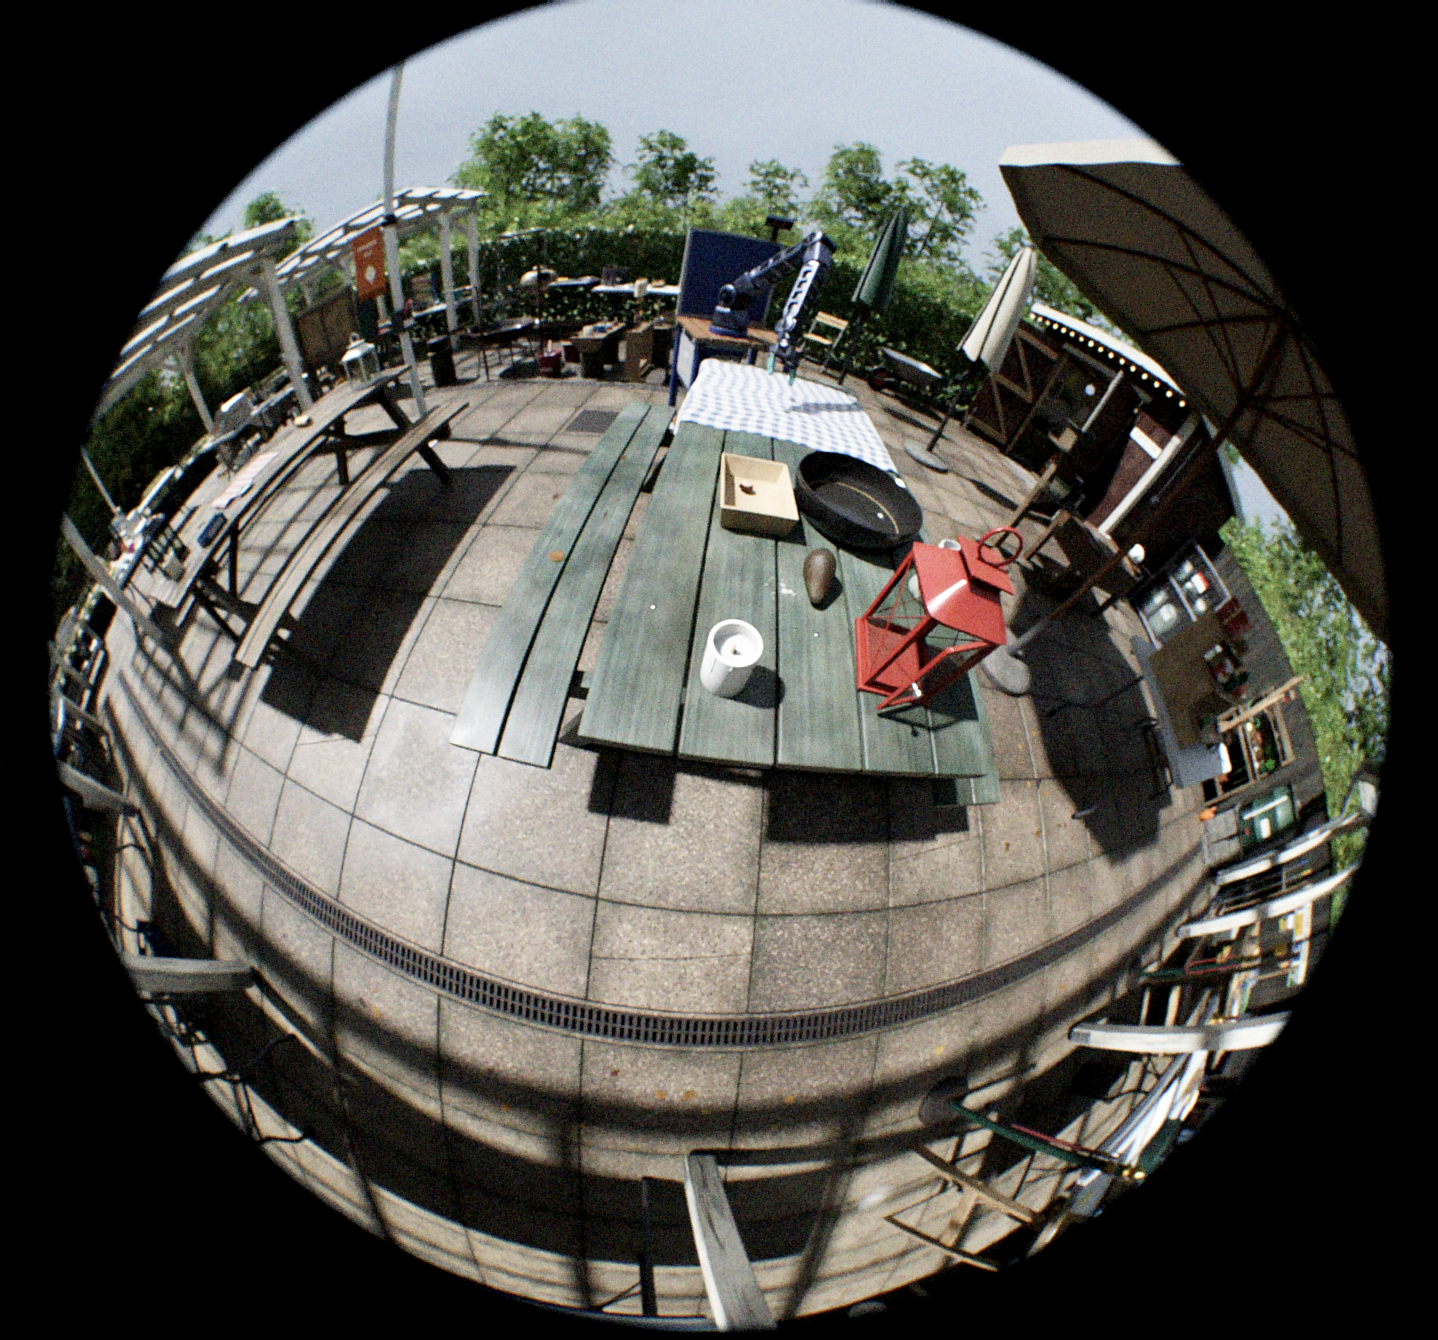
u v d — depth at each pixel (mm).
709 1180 339
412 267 2272
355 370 969
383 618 1266
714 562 694
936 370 3886
